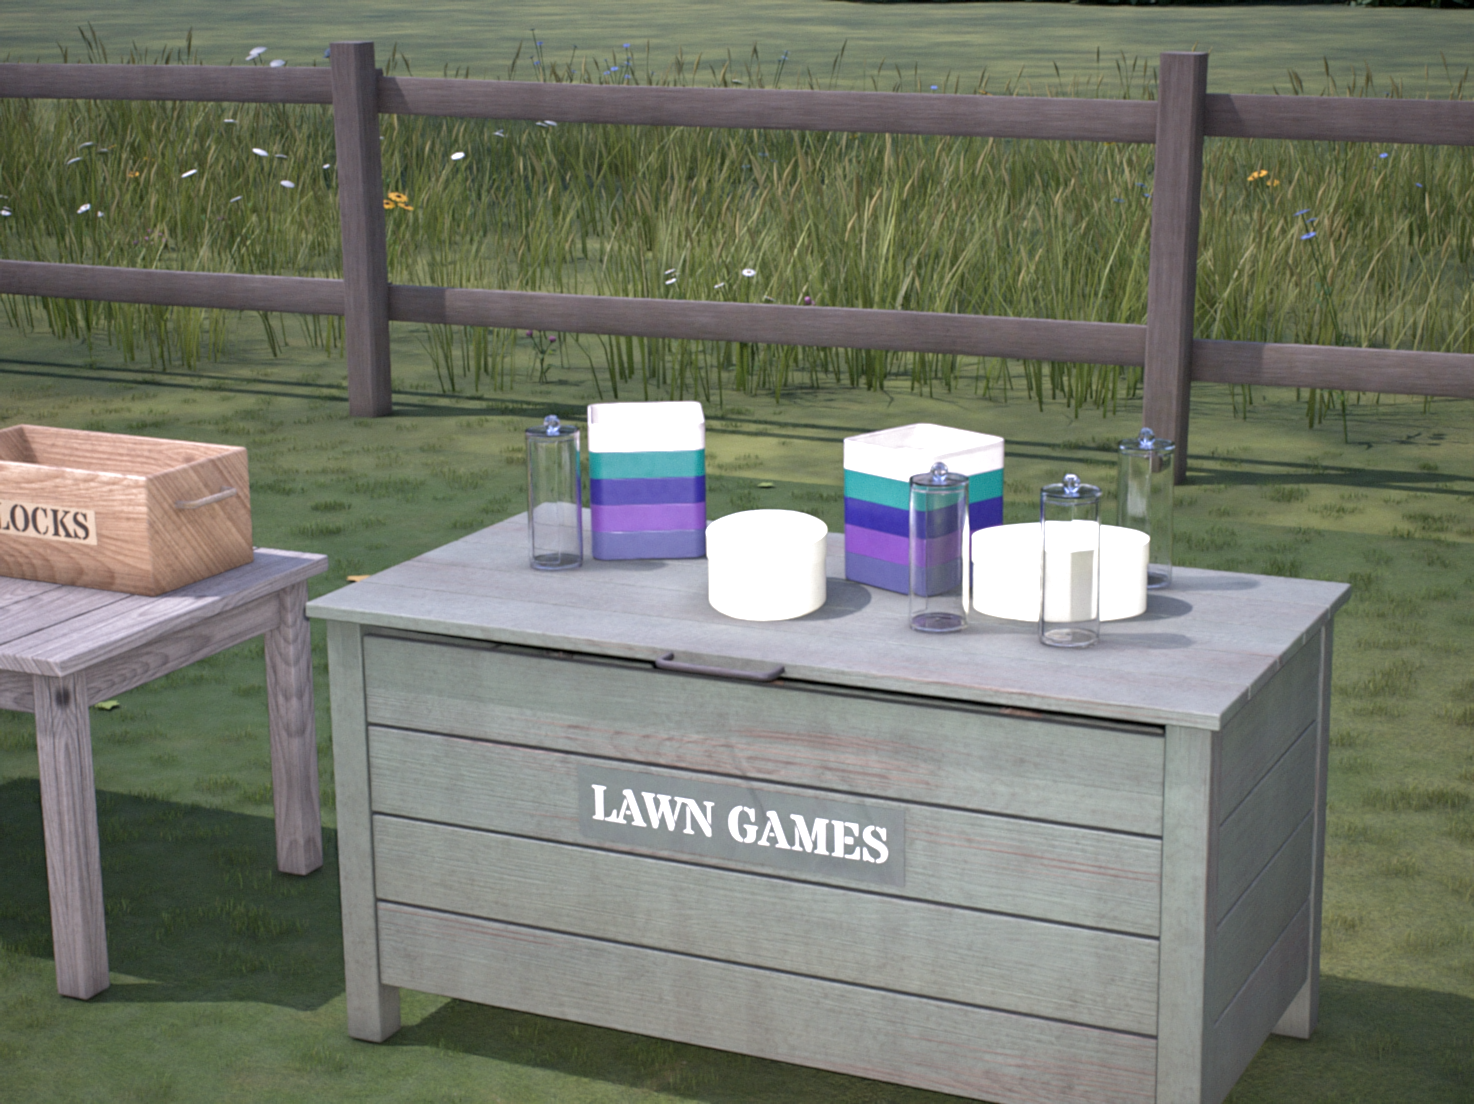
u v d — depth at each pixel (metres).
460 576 3.370
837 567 3.387
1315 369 6.335
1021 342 6.652
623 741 3.126
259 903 3.875
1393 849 4.022
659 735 3.102
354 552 5.929
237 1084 3.286
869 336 6.832
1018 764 2.907
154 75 7.637
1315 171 9.801
